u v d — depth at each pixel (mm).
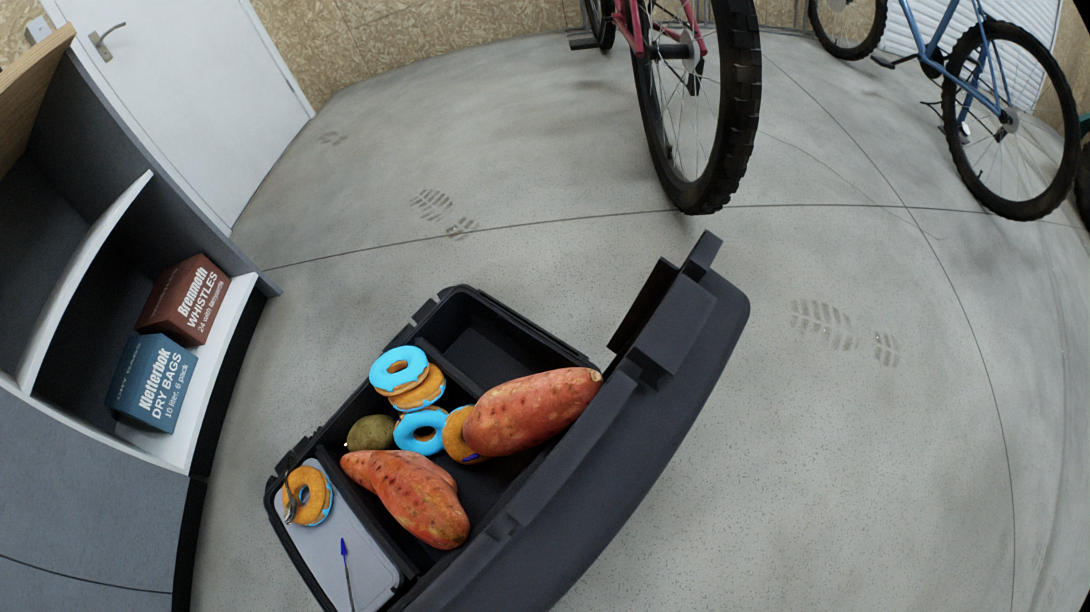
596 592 418
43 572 174
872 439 380
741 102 329
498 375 633
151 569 404
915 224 522
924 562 218
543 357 589
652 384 155
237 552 564
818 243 598
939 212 503
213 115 1160
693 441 498
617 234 752
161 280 794
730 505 428
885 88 827
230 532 593
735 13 265
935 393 350
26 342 451
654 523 451
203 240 753
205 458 687
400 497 386
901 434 356
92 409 656
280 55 1485
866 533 309
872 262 530
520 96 1219
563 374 369
